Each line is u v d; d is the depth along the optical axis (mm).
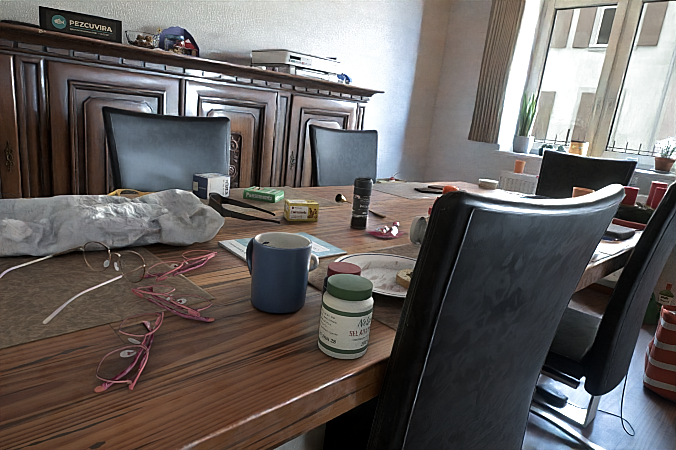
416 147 4062
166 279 678
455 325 483
